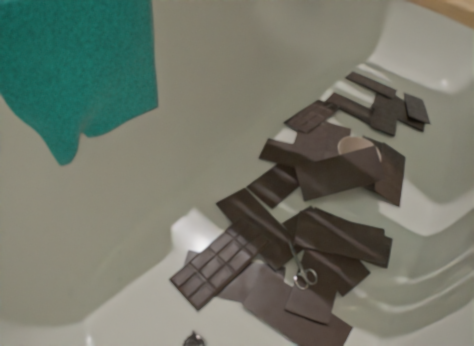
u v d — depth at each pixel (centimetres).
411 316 37.1
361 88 84.8
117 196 46.4
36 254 35.2
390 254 48.7
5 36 21.7
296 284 43.8
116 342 37.4
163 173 53.3
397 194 57.3
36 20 23.2
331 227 50.2
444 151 66.9
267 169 61.4
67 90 30.2
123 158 44.7
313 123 69.1
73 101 31.4
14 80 24.7
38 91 27.5
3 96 25.0
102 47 30.8
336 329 40.1
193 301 42.2
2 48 22.1
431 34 86.2
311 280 44.4
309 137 65.9
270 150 64.1
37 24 23.5
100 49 30.7
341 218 53.4
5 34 21.6
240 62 57.3
